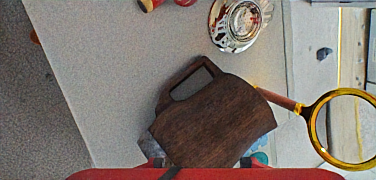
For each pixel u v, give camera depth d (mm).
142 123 428
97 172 204
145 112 425
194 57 435
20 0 1066
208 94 375
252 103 361
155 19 389
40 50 1154
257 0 451
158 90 424
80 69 363
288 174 189
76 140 1336
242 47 462
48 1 325
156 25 392
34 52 1147
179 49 419
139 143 369
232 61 470
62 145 1312
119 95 398
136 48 389
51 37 337
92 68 370
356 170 334
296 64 1863
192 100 379
